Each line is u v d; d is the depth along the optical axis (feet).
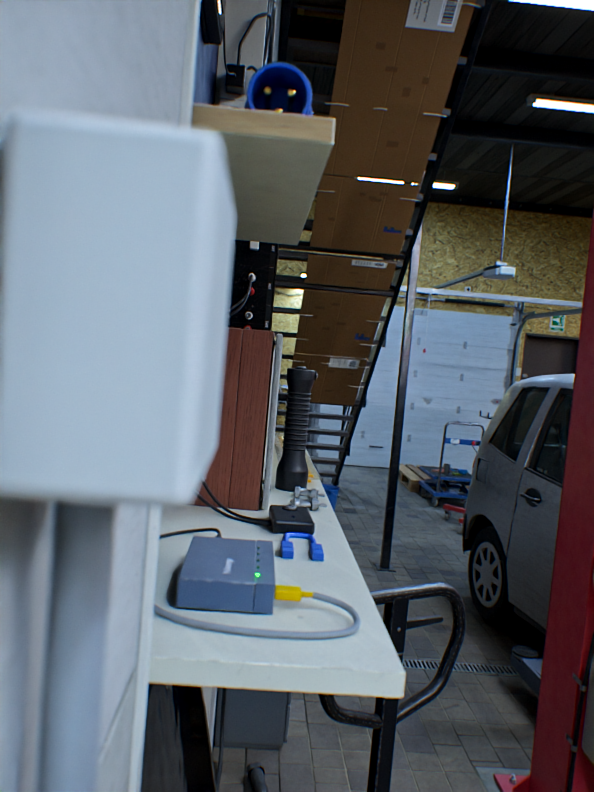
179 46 1.213
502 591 12.947
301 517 2.608
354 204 14.668
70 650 0.583
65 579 0.581
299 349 18.956
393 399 31.311
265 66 1.505
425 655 11.794
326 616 1.786
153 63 0.993
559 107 17.925
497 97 18.355
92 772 0.607
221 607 1.743
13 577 0.580
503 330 31.354
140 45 0.895
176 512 2.732
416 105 12.687
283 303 30.989
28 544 0.613
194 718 5.339
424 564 17.100
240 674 1.487
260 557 1.958
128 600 1.198
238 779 7.974
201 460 0.529
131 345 0.465
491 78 17.181
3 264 0.459
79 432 0.467
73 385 0.465
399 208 14.710
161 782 4.048
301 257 16.076
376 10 11.294
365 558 17.179
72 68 0.621
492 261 31.328
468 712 9.984
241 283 3.607
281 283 16.859
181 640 1.568
